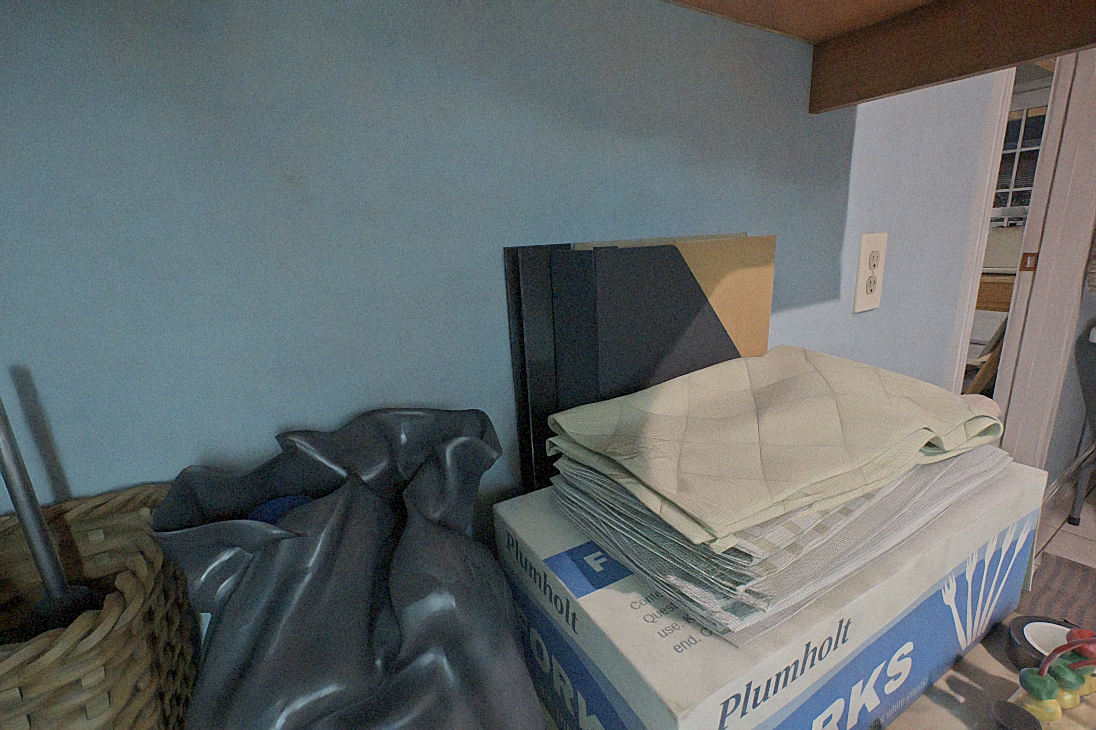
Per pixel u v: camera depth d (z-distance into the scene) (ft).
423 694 0.809
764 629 0.741
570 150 1.470
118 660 0.668
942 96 2.678
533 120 1.386
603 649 0.773
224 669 0.779
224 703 0.741
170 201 0.988
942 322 3.265
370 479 1.008
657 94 1.609
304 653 0.768
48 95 0.869
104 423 0.996
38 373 0.929
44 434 0.950
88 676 0.632
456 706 0.846
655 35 1.560
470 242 1.352
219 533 0.748
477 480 1.012
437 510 0.988
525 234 1.440
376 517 0.954
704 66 1.698
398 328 1.288
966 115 2.882
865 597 0.814
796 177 2.100
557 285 1.361
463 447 0.995
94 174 0.920
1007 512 1.077
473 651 0.818
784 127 1.994
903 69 1.759
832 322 2.489
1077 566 5.134
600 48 1.461
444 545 0.856
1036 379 5.223
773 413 0.998
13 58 0.839
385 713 0.790
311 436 0.981
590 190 1.536
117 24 0.900
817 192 2.205
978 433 1.056
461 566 0.846
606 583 0.867
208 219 1.027
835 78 1.948
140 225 0.970
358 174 1.167
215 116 1.001
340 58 1.102
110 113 0.917
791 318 2.280
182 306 1.030
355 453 1.028
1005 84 2.965
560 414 1.075
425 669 0.837
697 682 0.667
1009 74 3.001
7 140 0.853
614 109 1.528
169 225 0.994
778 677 0.725
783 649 0.717
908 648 0.964
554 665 0.974
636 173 1.623
